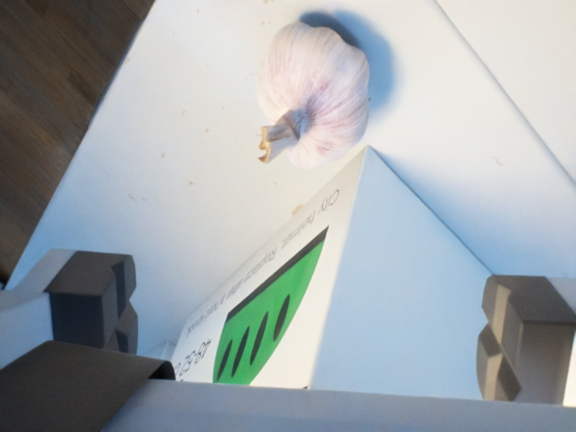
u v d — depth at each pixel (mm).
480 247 327
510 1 237
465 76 265
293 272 314
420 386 272
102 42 1616
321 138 263
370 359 260
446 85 271
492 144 282
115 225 443
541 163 279
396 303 281
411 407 51
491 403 52
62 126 1911
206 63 313
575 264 311
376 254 284
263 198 365
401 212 305
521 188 292
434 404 52
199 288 457
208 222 400
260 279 361
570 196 285
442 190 311
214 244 413
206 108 334
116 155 389
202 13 294
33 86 1836
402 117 291
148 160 381
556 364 86
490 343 100
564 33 238
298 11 274
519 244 315
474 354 302
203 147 355
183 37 307
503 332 92
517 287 94
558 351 86
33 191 2220
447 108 278
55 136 1957
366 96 261
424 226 313
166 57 320
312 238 313
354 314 263
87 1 1543
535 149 276
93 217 446
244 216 382
